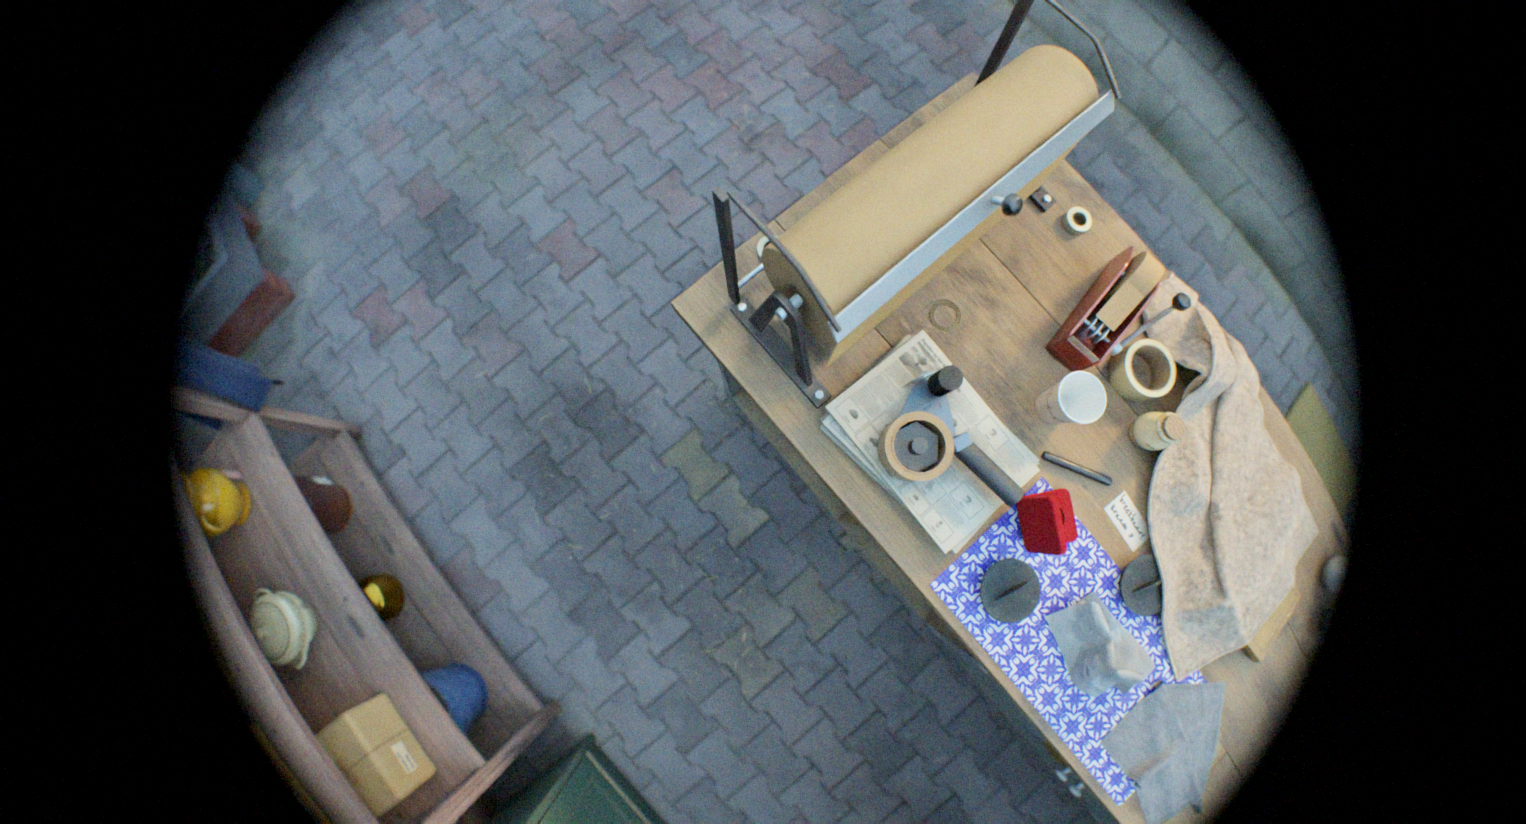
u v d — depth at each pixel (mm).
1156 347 802
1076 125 620
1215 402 836
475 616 1663
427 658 1547
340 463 1626
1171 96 1746
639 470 1733
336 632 1192
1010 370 844
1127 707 770
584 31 1969
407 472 1725
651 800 1592
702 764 1611
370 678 1178
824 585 1690
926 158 596
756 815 1588
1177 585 790
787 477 1735
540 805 1183
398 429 1744
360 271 1822
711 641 1664
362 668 1181
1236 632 759
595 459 1737
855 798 1598
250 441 1253
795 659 1658
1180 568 795
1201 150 1794
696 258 1835
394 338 1788
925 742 1623
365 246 1836
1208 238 1874
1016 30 680
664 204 1861
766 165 1885
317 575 1210
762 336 835
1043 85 612
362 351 1782
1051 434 830
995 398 837
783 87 1932
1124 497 817
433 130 1903
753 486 1730
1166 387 794
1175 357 810
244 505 1205
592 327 1798
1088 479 821
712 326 849
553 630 1662
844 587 1689
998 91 617
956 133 602
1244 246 1874
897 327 851
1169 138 1879
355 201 1863
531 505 1714
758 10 1984
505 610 1668
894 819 1588
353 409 1752
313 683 1172
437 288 1813
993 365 844
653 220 1853
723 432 1753
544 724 1492
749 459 1742
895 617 1678
